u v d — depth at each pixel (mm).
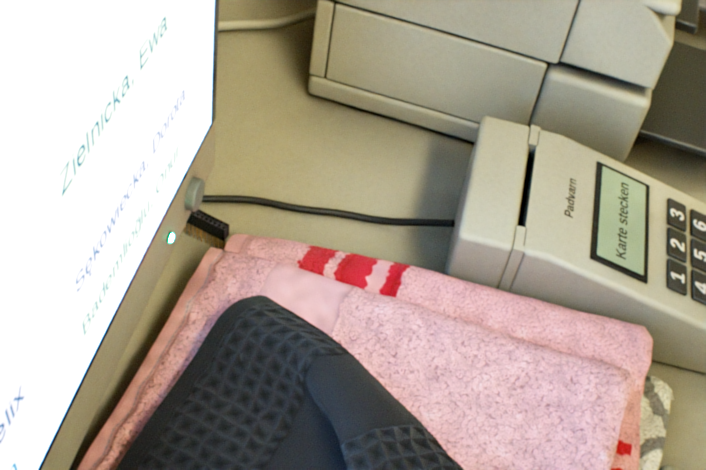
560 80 518
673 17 493
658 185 503
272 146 555
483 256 452
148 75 297
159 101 316
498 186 469
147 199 332
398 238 520
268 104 578
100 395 342
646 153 588
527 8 492
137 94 291
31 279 246
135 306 359
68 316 282
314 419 375
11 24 196
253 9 637
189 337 416
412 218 531
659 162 585
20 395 258
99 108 263
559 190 472
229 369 385
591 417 394
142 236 338
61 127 239
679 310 452
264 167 543
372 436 351
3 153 210
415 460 351
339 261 460
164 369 406
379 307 425
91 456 383
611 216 472
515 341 416
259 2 643
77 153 255
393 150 564
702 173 583
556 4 485
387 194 540
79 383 310
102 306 312
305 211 522
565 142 496
